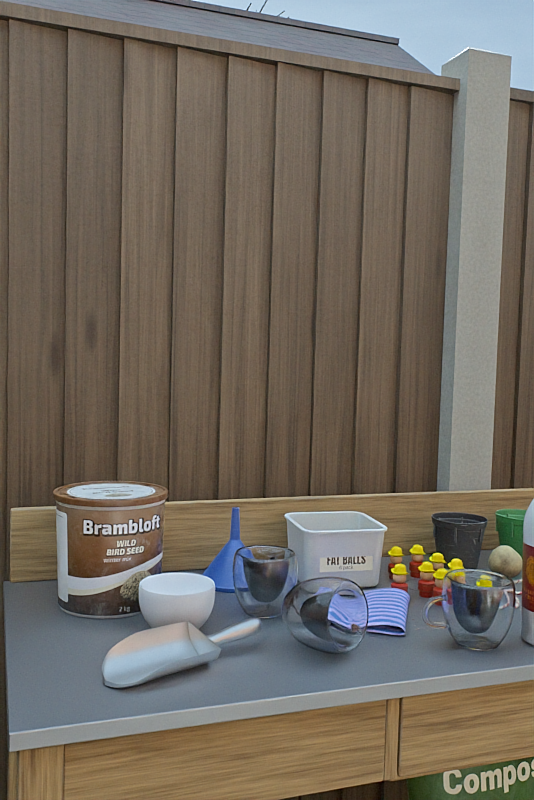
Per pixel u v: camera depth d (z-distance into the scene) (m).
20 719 0.799
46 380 1.349
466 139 1.548
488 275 1.587
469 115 1.546
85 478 1.380
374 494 1.469
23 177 1.308
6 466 1.341
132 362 1.392
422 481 1.617
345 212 1.513
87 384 1.370
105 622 1.085
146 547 1.118
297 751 0.899
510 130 1.623
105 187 1.360
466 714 0.971
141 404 1.406
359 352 1.538
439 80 1.547
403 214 1.562
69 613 1.112
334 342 1.523
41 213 1.325
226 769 0.871
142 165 1.376
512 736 0.997
